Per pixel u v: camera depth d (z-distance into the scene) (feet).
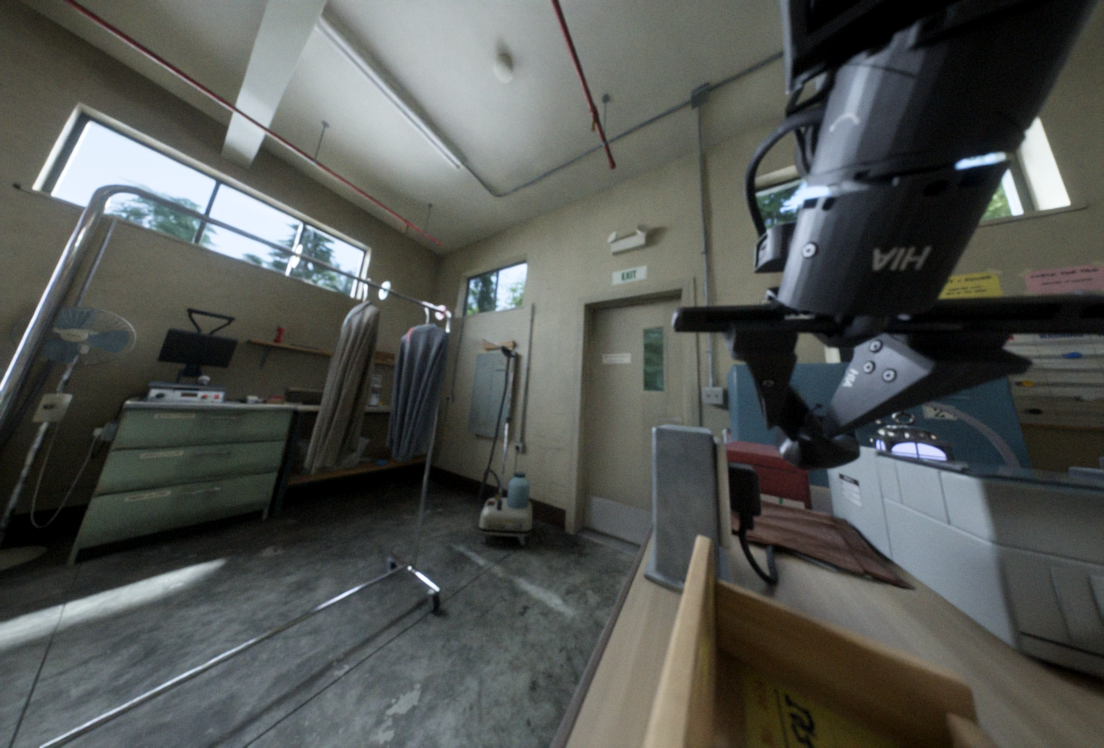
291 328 8.256
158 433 5.098
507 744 2.527
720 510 0.681
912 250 0.344
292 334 8.272
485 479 6.393
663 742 0.202
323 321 8.970
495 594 4.454
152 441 5.040
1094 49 3.918
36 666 2.883
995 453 2.917
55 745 1.981
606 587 4.833
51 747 1.969
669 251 6.842
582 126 6.562
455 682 3.039
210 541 5.312
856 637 0.402
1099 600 0.497
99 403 5.575
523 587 4.671
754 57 5.072
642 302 7.365
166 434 5.174
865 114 0.331
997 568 0.562
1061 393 3.497
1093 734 0.405
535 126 6.646
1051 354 3.593
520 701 2.897
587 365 7.873
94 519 4.534
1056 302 0.361
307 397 8.532
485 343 9.866
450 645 3.485
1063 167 3.861
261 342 7.152
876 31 0.384
